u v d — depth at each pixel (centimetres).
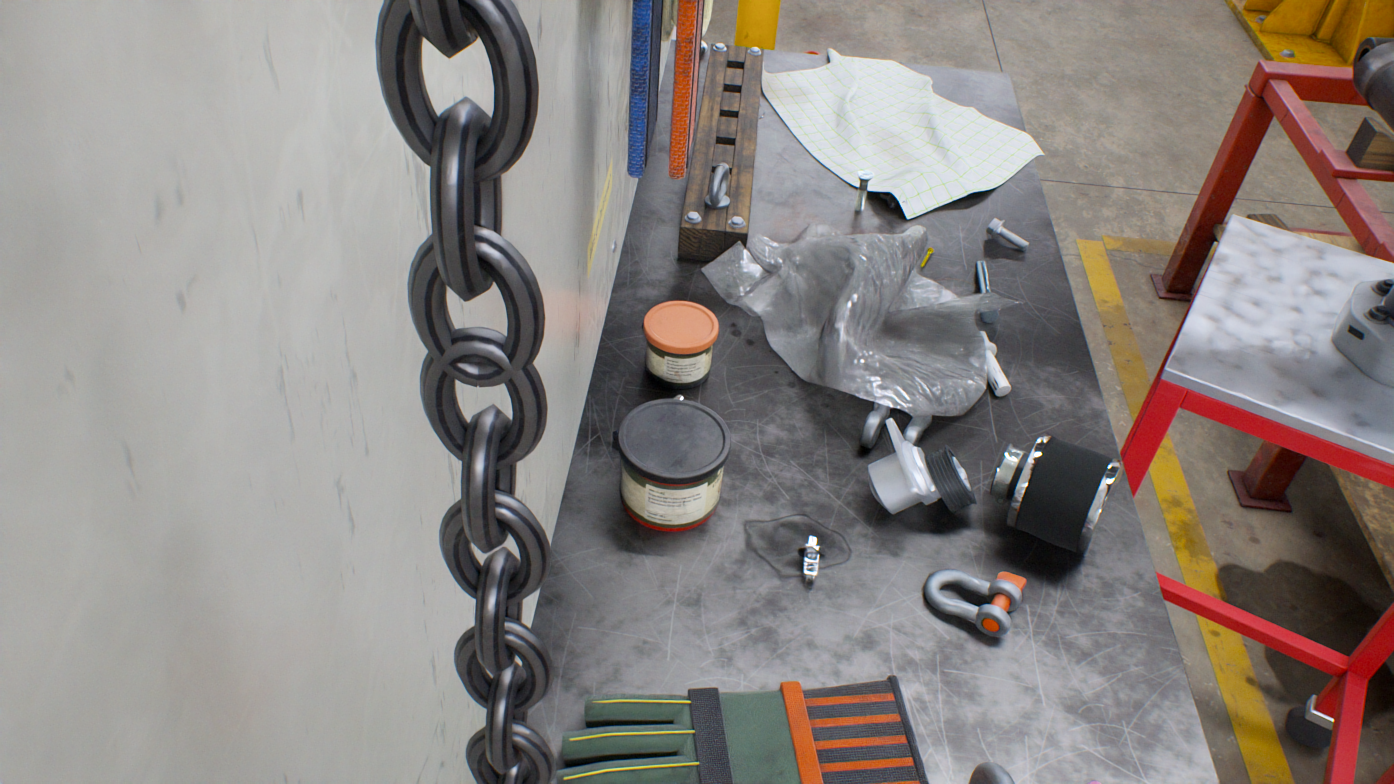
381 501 36.0
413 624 42.1
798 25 389.0
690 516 97.1
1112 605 95.3
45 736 18.6
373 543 35.7
